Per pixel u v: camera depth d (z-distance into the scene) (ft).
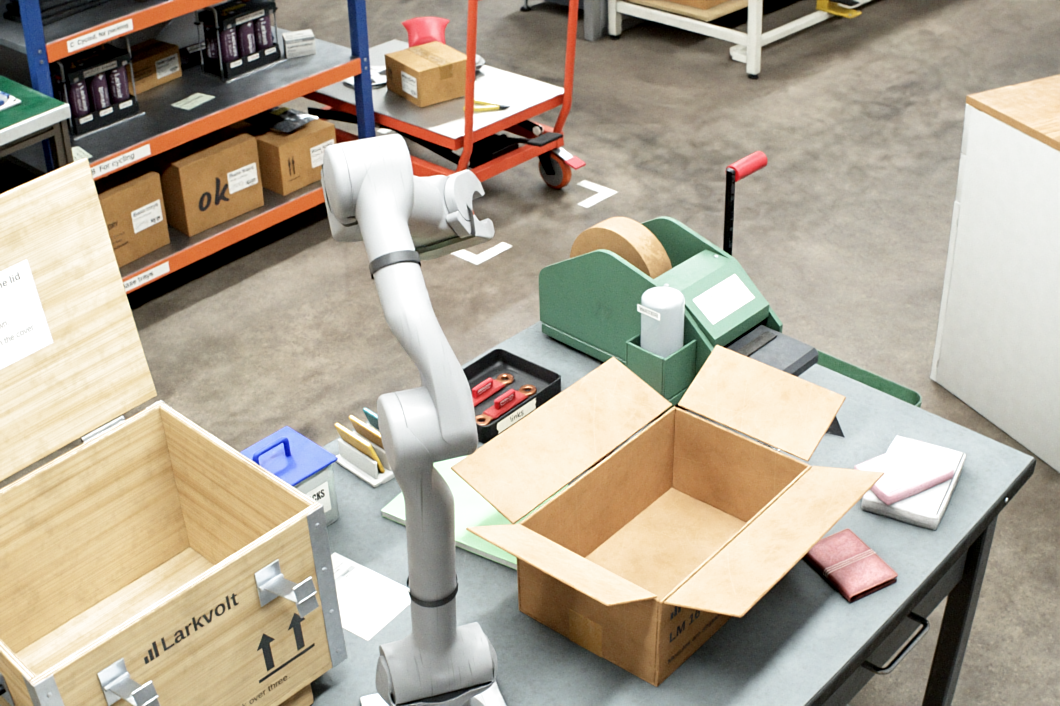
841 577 5.323
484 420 6.394
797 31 18.807
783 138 15.510
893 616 5.179
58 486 4.793
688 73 17.363
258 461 5.533
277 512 4.719
